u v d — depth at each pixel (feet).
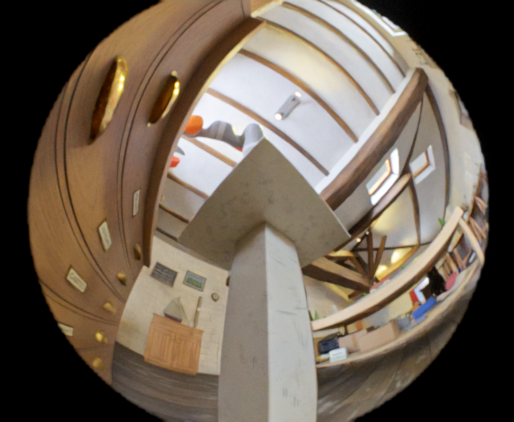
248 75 3.335
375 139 3.508
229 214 0.946
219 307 7.061
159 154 0.851
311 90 3.475
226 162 5.037
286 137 4.510
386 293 2.062
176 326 3.980
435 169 4.127
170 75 0.390
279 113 3.887
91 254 0.412
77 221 0.261
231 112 4.124
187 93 0.627
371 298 2.344
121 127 0.352
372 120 3.832
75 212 0.238
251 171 0.779
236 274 0.818
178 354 3.008
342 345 2.865
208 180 5.593
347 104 3.669
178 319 4.750
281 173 0.783
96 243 0.451
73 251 0.229
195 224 1.001
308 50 2.547
